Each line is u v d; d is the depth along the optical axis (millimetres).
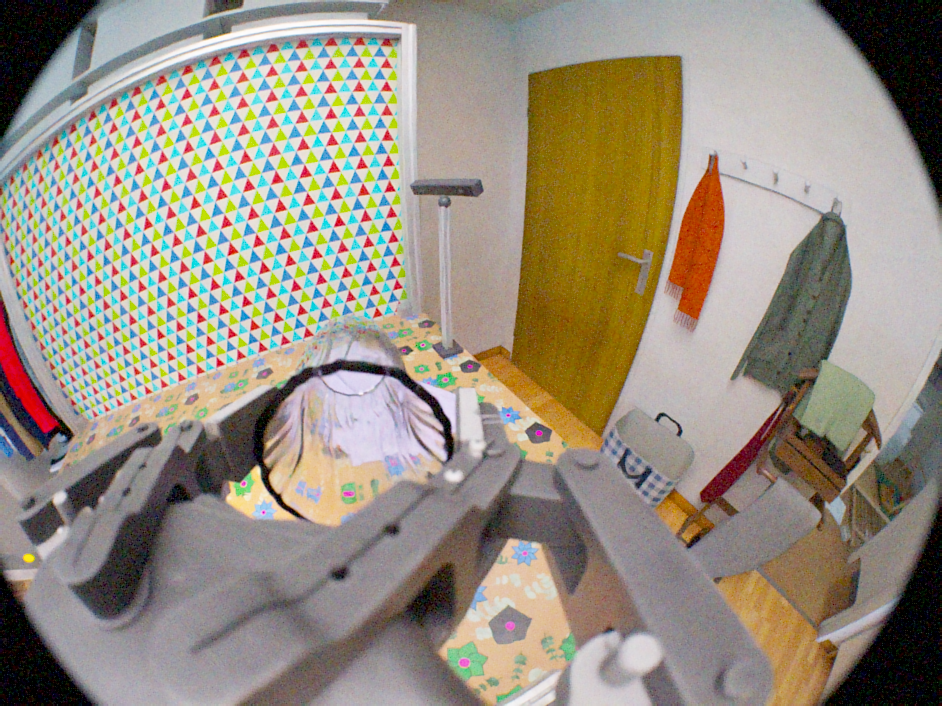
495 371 2147
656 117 715
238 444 73
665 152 765
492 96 1237
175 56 179
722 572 597
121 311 419
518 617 263
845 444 300
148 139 277
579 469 50
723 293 792
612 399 1443
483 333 2142
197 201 447
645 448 1277
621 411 1425
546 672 194
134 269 407
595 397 1553
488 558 51
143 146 278
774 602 472
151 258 430
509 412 571
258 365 697
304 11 424
